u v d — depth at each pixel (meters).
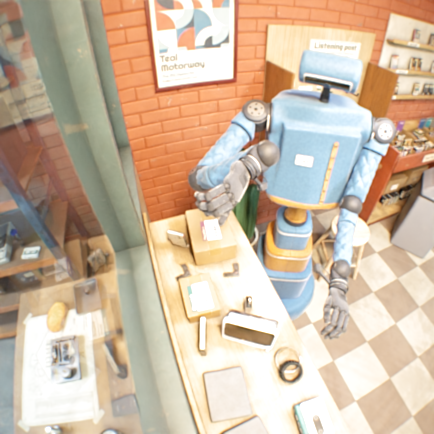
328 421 0.572
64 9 0.347
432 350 1.441
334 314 0.669
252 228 1.848
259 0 1.099
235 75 1.339
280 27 1.211
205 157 0.899
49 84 0.425
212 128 1.547
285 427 0.594
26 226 1.278
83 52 0.412
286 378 0.689
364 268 1.990
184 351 0.766
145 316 0.657
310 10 1.202
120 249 0.805
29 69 0.954
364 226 1.730
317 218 2.408
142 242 0.819
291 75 1.156
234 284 0.943
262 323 0.735
